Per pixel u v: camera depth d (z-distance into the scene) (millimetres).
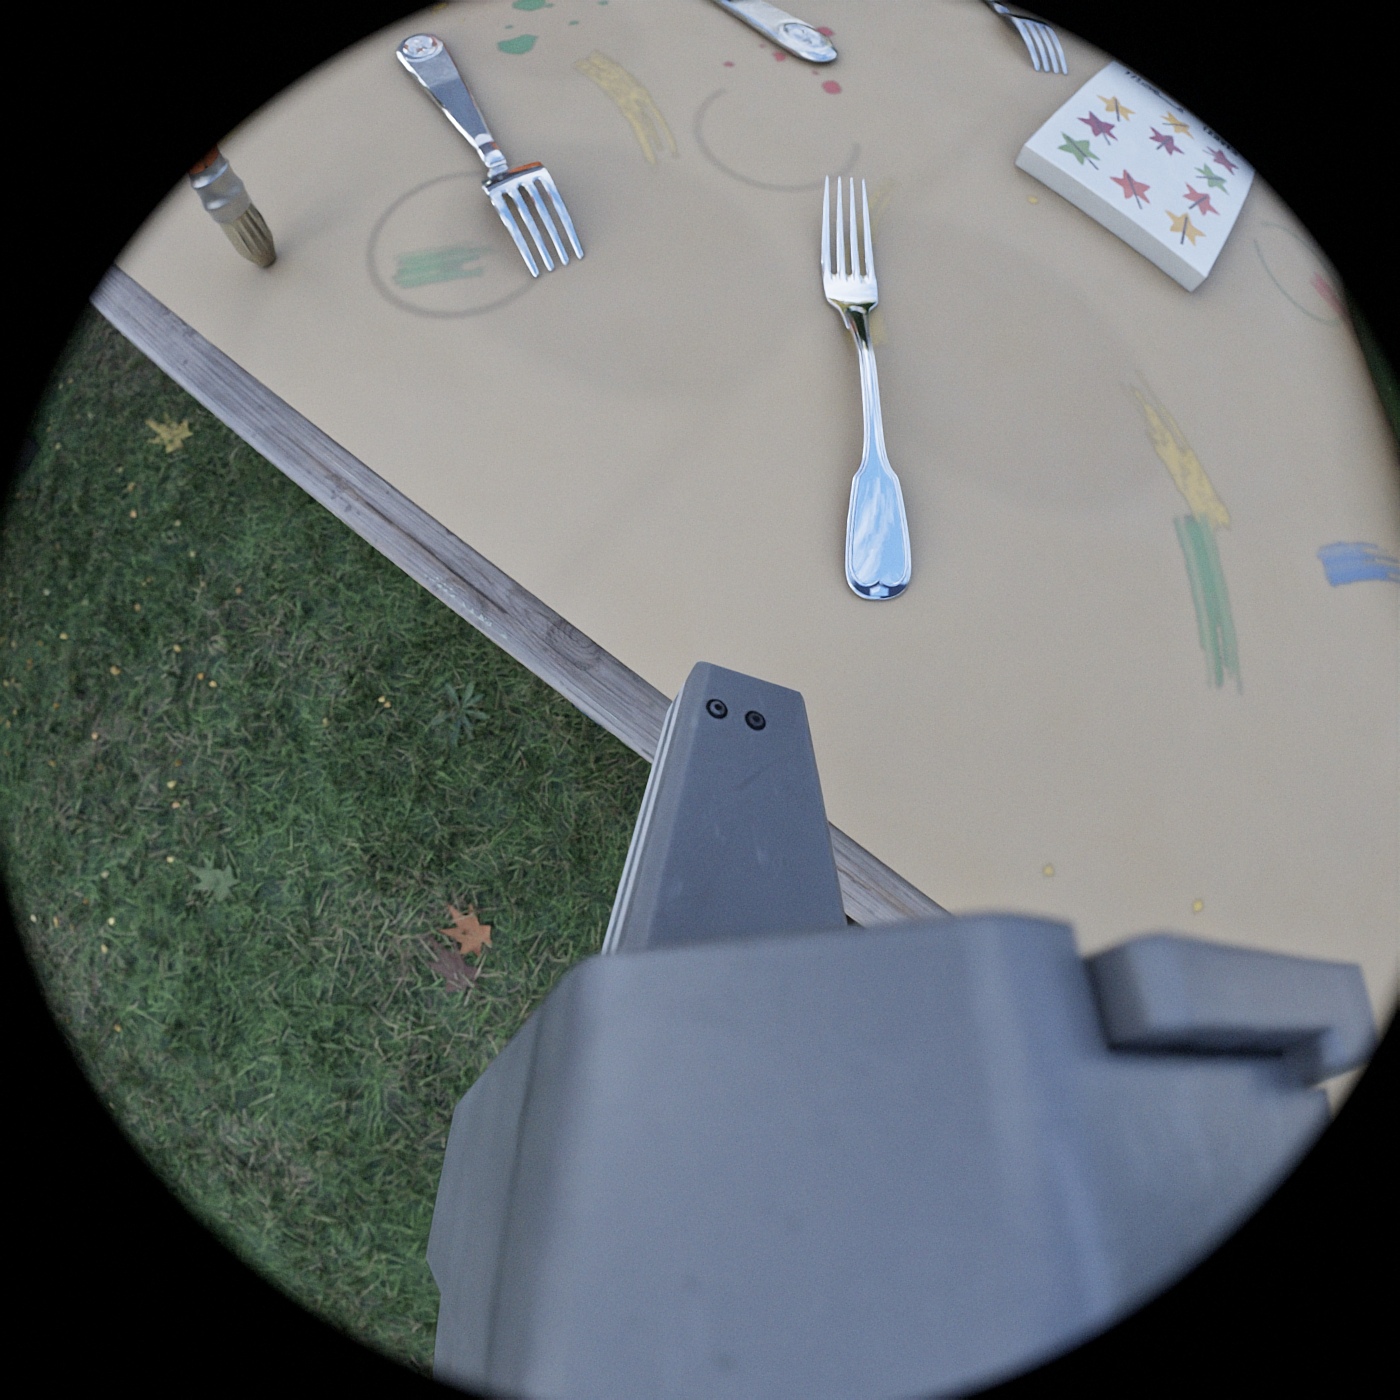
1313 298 269
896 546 221
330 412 218
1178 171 259
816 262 243
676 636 215
